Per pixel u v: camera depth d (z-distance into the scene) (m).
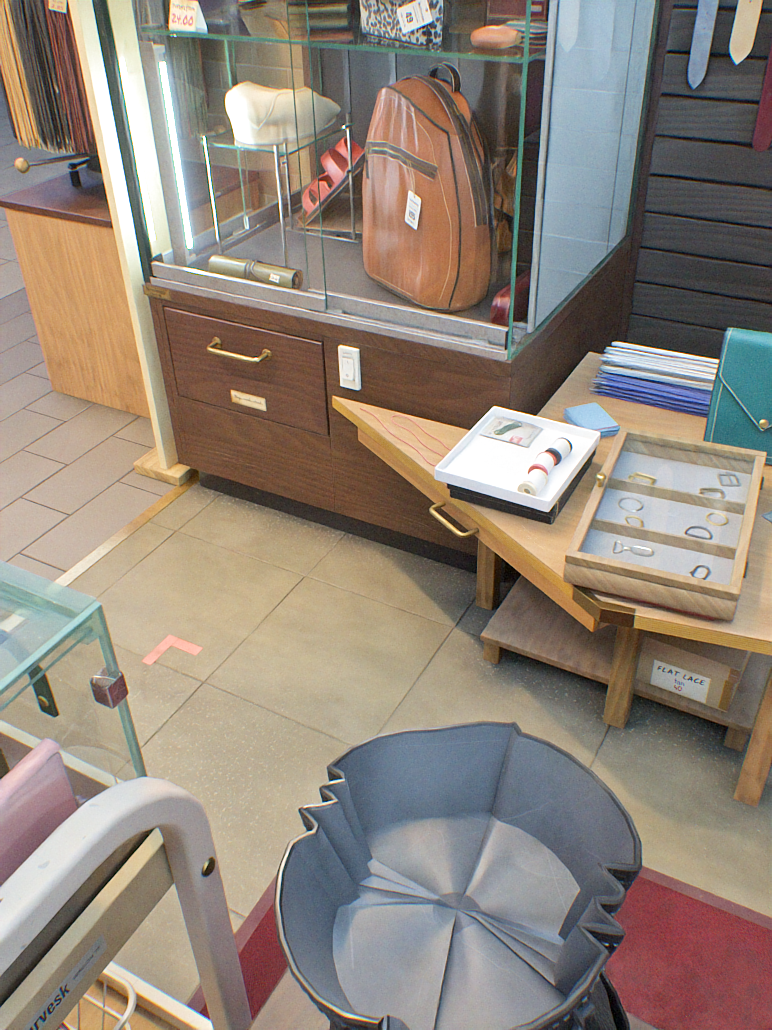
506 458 1.510
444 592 1.867
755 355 1.458
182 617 1.827
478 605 1.827
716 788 1.474
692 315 2.053
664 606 1.276
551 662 1.625
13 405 2.530
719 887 1.338
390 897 0.357
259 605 1.850
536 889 0.367
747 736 1.556
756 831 1.411
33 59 1.982
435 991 0.329
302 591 1.881
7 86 2.074
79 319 2.382
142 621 1.821
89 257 2.246
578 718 1.596
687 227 1.960
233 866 1.385
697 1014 1.193
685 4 1.751
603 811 0.365
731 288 1.982
